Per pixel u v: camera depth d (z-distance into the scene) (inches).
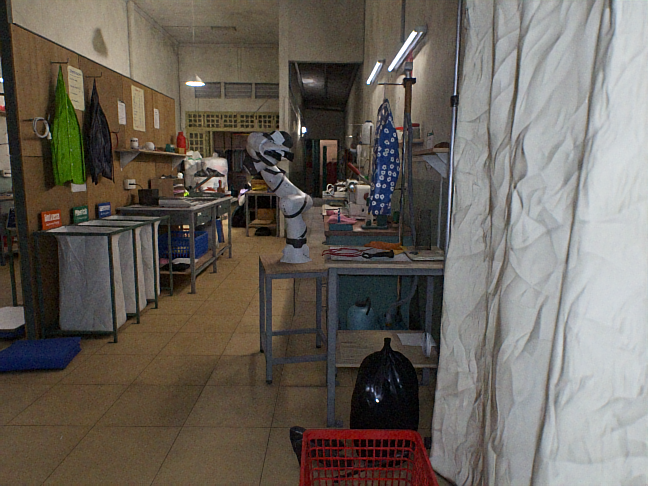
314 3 285.61
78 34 320.16
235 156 624.95
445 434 55.29
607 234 24.58
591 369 26.02
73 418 83.55
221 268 210.42
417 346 88.52
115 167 161.84
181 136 219.89
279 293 169.14
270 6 411.79
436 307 102.29
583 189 25.35
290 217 99.88
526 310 36.51
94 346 117.21
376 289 120.57
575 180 32.80
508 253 37.90
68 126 125.53
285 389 95.43
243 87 549.00
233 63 540.73
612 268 24.72
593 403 26.24
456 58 57.85
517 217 36.53
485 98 47.79
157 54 472.87
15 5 254.49
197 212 170.18
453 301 52.84
